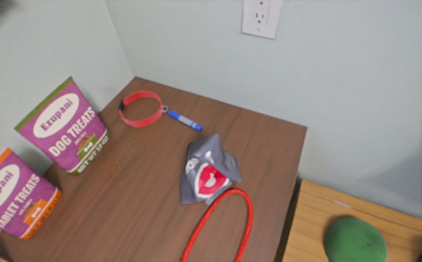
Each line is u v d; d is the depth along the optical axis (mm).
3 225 359
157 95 672
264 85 575
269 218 463
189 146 551
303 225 690
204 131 612
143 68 733
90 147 537
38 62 461
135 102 692
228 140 591
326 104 536
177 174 533
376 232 579
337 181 758
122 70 733
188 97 698
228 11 461
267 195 494
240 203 485
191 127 619
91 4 537
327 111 551
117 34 657
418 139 483
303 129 606
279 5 403
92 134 530
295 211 720
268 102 615
